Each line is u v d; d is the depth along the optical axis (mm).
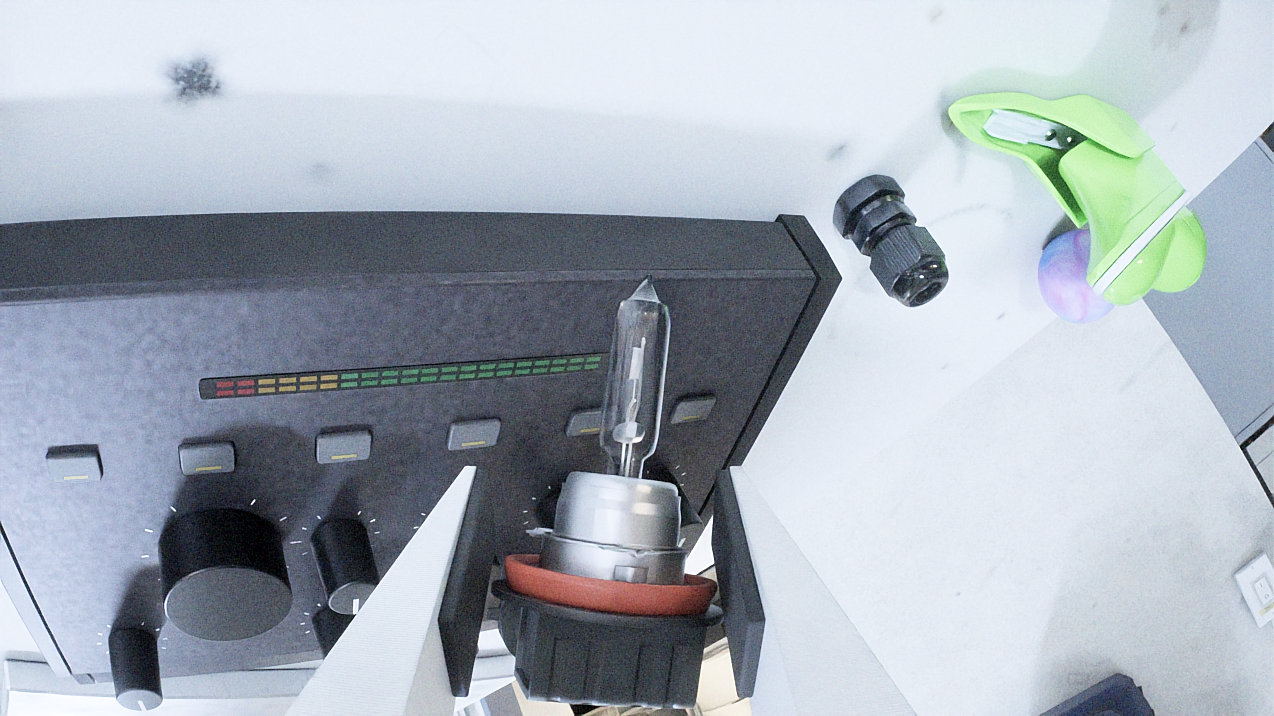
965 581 1369
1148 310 1228
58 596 134
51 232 106
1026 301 312
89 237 109
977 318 304
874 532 1518
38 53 88
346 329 130
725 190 180
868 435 367
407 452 156
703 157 168
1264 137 2354
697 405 188
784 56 151
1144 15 178
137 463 125
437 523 96
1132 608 1137
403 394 146
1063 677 1191
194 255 116
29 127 96
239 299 117
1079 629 1196
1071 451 1285
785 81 157
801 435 329
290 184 131
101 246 109
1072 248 254
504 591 96
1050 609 1243
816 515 1613
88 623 143
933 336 300
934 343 306
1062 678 1191
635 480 101
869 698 67
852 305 250
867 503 1543
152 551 140
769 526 96
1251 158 1204
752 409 204
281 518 151
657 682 94
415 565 87
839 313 251
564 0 123
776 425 309
